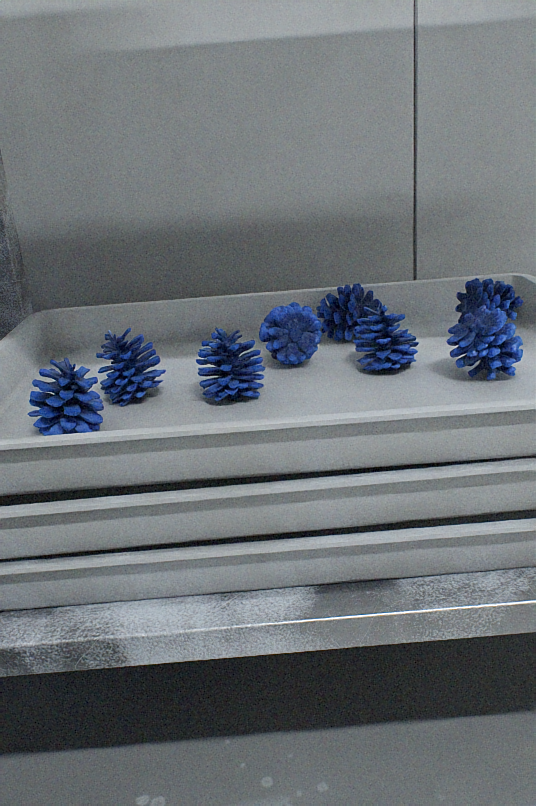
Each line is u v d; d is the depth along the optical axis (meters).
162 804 0.674
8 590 0.548
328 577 0.555
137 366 0.660
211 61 0.969
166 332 0.865
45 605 0.557
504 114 1.006
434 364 0.718
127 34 0.954
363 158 1.022
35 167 1.012
